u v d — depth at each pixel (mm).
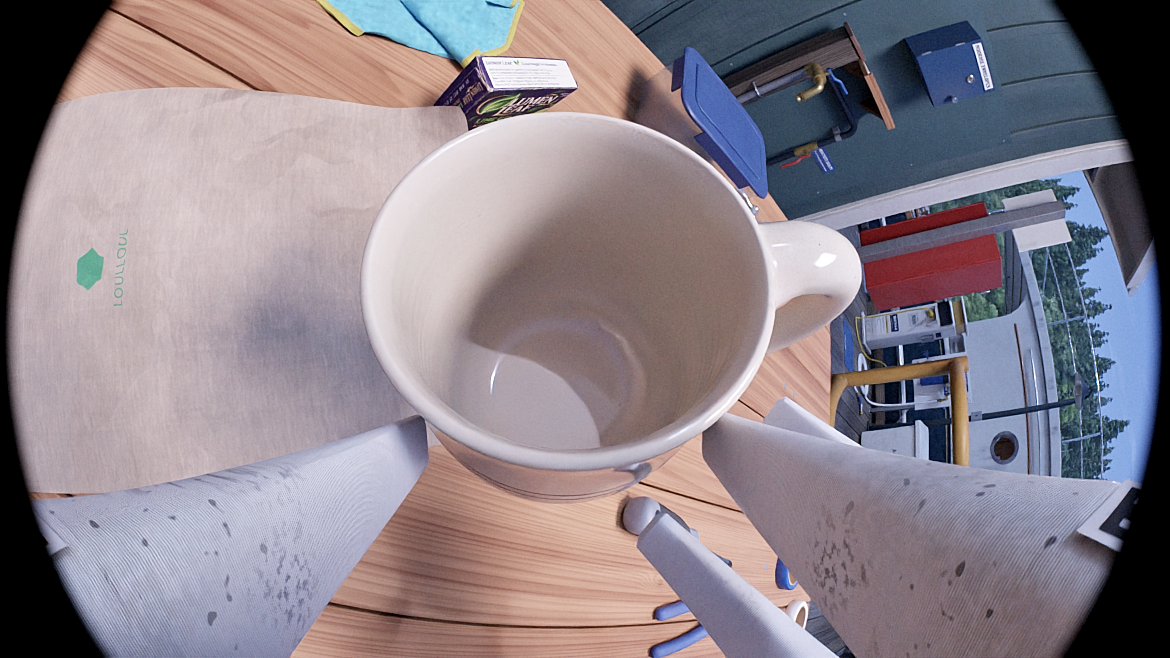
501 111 290
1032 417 2985
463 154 105
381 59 273
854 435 3565
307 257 229
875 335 4126
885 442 3432
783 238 97
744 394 550
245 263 202
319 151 238
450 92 269
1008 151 1191
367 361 247
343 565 57
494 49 335
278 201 218
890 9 948
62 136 102
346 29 254
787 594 589
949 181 1461
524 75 270
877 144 1457
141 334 156
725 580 78
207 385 180
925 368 1839
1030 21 644
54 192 105
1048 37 632
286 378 212
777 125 1544
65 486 102
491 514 287
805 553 54
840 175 1666
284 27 219
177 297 173
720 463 92
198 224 183
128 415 145
